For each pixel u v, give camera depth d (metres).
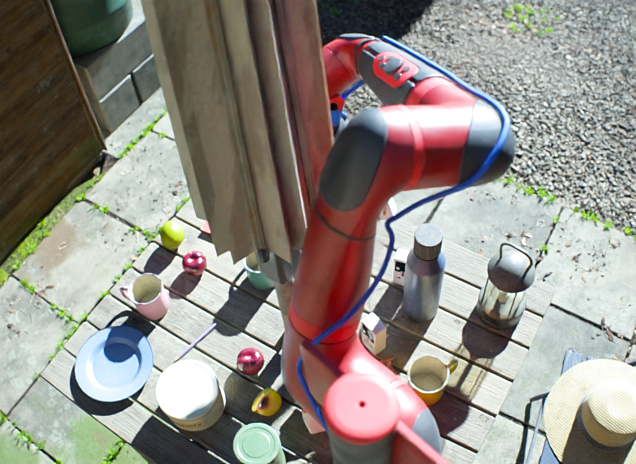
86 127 2.659
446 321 1.402
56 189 2.642
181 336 1.423
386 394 0.672
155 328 1.439
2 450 2.000
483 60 3.062
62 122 2.519
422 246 1.202
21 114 2.302
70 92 2.494
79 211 2.640
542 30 3.172
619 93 2.873
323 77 0.809
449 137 0.746
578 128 2.744
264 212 0.918
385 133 0.720
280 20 0.705
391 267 1.498
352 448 0.668
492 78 2.978
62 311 2.344
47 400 2.115
